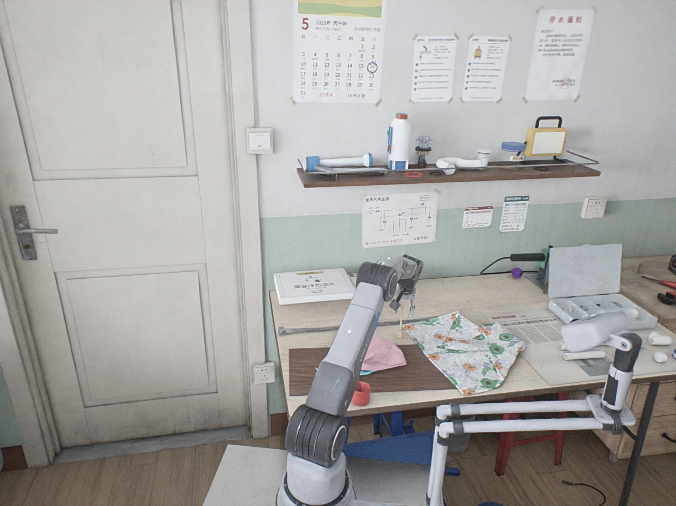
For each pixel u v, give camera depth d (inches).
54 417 81.77
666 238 86.67
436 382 55.78
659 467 83.19
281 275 72.76
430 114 70.40
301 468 37.99
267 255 74.20
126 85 64.76
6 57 61.42
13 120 63.93
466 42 67.45
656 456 85.31
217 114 68.09
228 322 80.88
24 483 78.25
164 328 79.27
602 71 72.66
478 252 80.81
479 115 71.79
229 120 67.54
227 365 84.03
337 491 38.64
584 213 80.43
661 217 84.74
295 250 74.72
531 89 71.68
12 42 60.93
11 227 68.96
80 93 64.17
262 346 79.69
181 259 75.22
